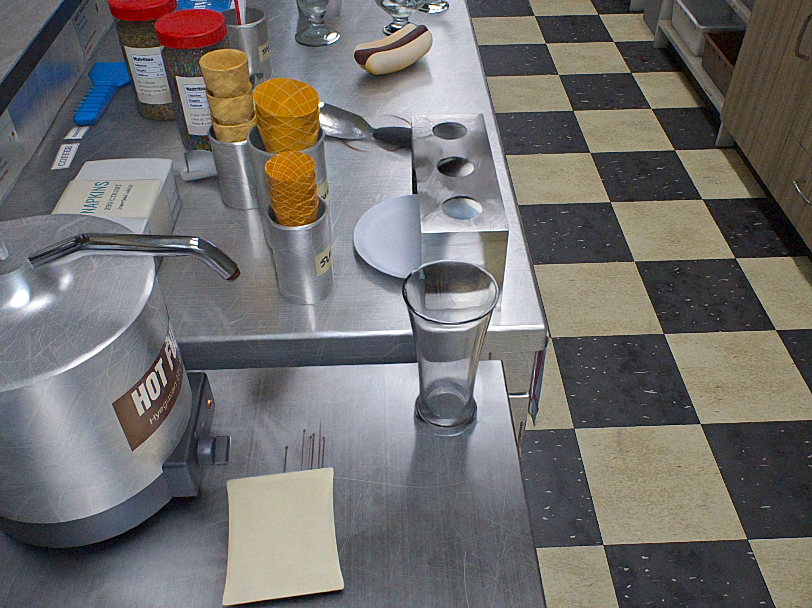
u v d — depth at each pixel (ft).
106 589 1.887
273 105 2.610
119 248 1.623
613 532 5.247
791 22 7.088
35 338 1.598
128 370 1.696
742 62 8.075
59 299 1.675
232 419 2.276
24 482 1.721
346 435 2.228
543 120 9.412
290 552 1.907
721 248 7.524
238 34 3.667
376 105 3.687
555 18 11.701
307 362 2.642
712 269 7.291
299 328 2.559
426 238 2.394
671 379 6.269
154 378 1.797
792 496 5.442
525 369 2.709
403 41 3.922
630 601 4.885
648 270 7.290
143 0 3.289
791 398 6.108
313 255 2.500
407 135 3.345
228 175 2.952
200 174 3.149
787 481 5.535
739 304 6.926
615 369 6.357
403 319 2.585
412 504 2.055
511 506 2.047
